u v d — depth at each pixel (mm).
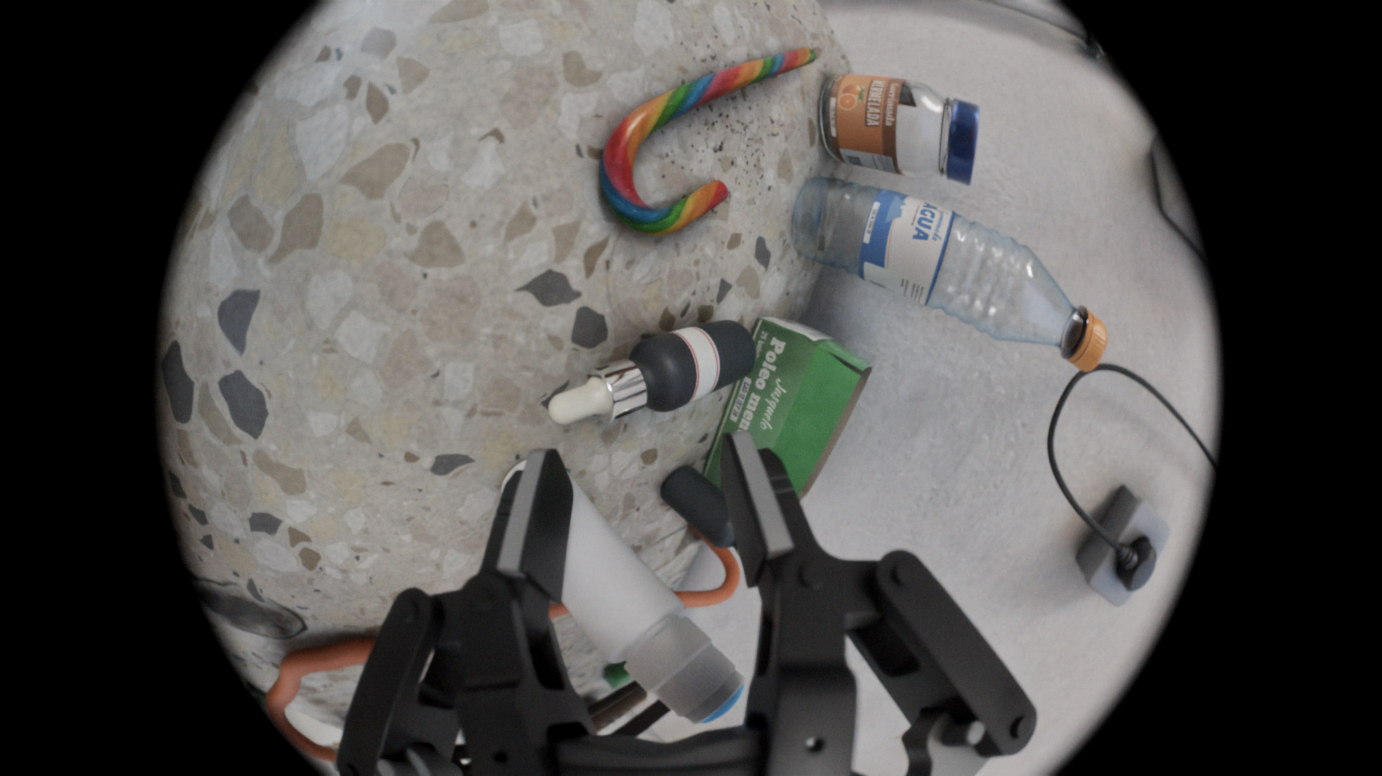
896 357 218
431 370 75
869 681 217
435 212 57
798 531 60
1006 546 148
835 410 169
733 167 122
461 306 75
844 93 121
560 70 56
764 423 200
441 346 75
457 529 102
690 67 80
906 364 213
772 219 161
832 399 169
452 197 59
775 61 89
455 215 62
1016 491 149
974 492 175
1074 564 93
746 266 164
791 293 218
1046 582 111
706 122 100
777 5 77
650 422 167
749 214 146
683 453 210
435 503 91
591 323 113
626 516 195
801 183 164
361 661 54
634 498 192
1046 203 106
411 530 85
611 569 84
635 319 128
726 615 354
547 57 51
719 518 179
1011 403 155
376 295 54
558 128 68
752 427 206
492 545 57
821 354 171
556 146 71
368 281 51
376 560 73
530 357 101
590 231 94
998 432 163
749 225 150
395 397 69
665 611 76
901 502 218
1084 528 93
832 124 140
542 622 52
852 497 248
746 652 335
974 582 164
